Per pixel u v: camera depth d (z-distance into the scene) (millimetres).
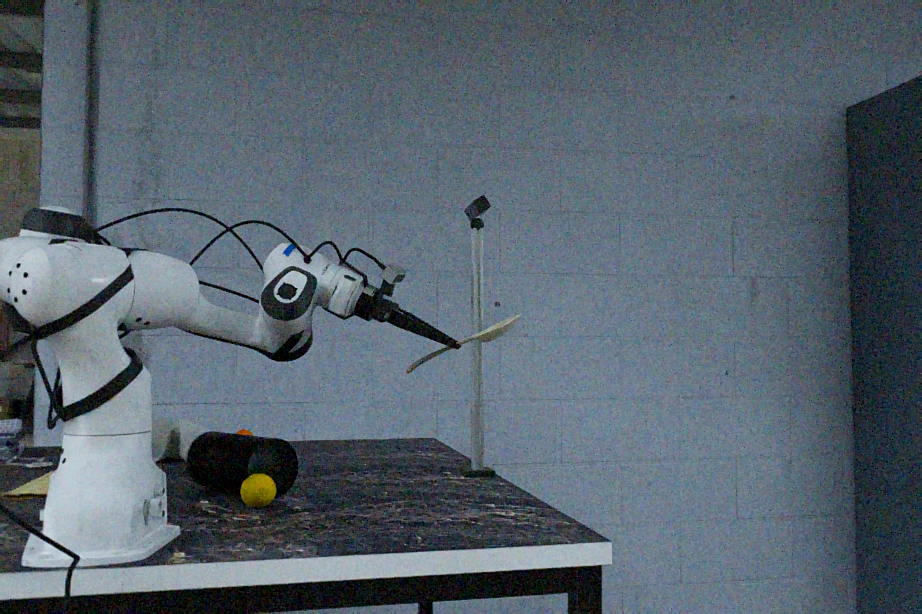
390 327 2596
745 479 2794
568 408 2692
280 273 1512
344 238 2581
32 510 1313
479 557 1067
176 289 1165
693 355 2781
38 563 975
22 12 5735
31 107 9212
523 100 2711
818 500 2841
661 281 2772
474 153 2671
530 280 2686
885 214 2725
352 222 2588
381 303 1514
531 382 2672
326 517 1263
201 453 1481
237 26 2550
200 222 2503
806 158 2894
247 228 2528
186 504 1365
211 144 2520
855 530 2863
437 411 2610
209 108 2523
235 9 2552
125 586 976
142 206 2473
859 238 2852
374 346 2584
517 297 2676
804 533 2826
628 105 2778
